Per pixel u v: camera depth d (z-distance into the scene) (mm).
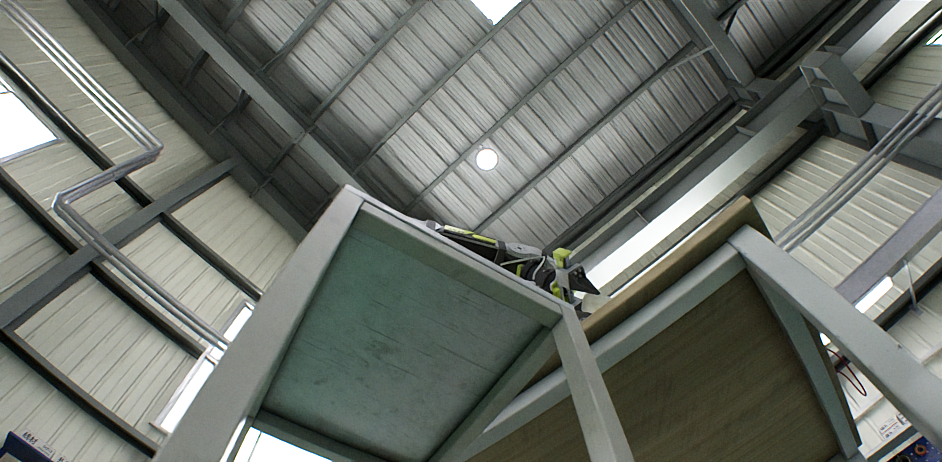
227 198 5998
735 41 5832
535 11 5909
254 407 603
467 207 7043
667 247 5256
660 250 5319
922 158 2993
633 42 5990
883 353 335
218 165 5821
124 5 6071
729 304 666
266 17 6107
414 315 564
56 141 3998
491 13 5946
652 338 691
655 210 4842
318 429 657
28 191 3419
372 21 6080
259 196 6405
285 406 635
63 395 2717
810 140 4400
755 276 608
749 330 691
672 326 682
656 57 6015
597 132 6500
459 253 520
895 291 2683
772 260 522
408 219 516
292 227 6538
